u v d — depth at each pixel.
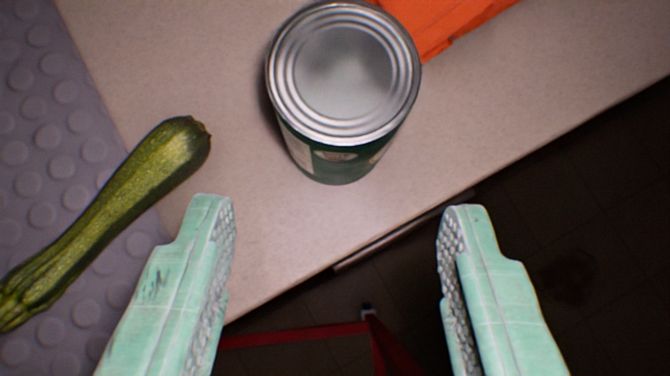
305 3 0.307
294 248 0.278
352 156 0.199
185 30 0.302
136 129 0.289
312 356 1.130
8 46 0.295
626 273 1.183
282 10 0.306
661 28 0.310
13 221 0.275
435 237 1.190
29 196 0.278
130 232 0.275
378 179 0.287
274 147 0.289
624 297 1.172
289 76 0.183
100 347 0.263
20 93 0.289
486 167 0.290
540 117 0.296
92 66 0.296
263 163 0.287
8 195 0.278
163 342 0.090
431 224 1.196
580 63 0.304
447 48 0.304
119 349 0.088
